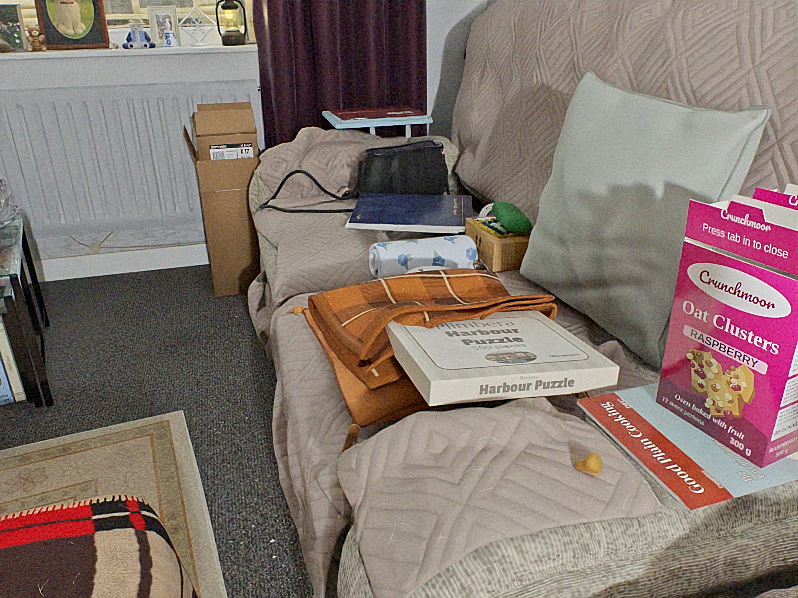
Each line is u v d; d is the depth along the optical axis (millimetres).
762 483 628
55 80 2410
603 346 1068
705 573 606
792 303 580
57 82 2415
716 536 629
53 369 2022
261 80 2531
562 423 713
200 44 2515
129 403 1842
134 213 2576
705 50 1122
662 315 1070
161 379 1958
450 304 1036
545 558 586
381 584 616
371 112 2300
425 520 623
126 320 2331
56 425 1751
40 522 766
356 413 881
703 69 1117
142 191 2544
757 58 1021
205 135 2453
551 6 1705
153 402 1845
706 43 1123
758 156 1019
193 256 2796
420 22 2487
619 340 1209
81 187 2479
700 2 1193
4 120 2331
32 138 2369
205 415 1783
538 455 664
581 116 1192
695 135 996
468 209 1771
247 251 2472
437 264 1472
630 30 1327
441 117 2858
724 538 626
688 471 645
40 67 2381
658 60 1231
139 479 1535
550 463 652
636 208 1048
